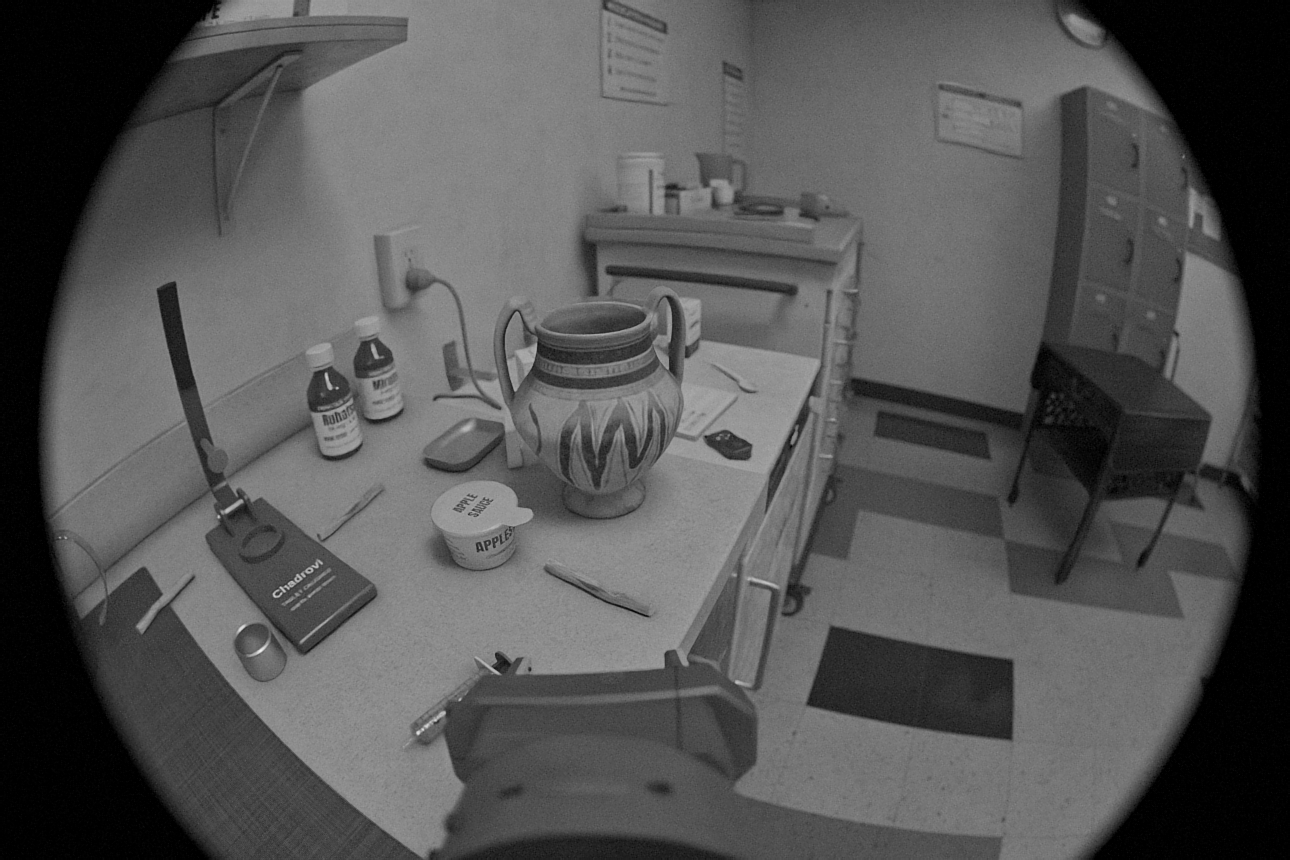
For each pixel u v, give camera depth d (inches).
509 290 43.29
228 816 8.03
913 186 88.64
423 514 20.51
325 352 22.12
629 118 53.77
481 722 7.14
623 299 43.41
